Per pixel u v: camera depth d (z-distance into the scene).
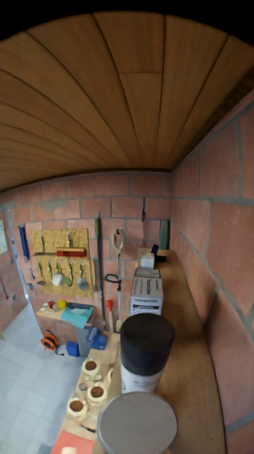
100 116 0.332
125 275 1.652
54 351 2.244
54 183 1.344
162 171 1.163
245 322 0.226
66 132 0.420
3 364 1.815
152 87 0.182
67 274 1.739
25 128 0.307
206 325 0.415
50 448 0.888
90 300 1.863
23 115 0.230
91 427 0.703
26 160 0.648
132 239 1.483
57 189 1.368
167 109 0.275
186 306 0.527
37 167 0.863
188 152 0.565
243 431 0.113
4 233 2.441
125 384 0.201
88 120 0.351
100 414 0.090
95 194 1.352
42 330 2.321
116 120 0.364
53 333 2.291
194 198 0.592
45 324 2.232
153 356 0.152
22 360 1.977
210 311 0.402
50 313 1.801
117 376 0.306
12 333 2.456
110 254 1.581
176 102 0.231
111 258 1.600
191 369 0.308
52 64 0.083
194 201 0.587
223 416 0.187
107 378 1.058
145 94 0.213
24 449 0.767
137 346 0.154
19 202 1.470
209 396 0.237
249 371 0.173
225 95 0.142
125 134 0.488
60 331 2.231
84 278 1.724
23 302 3.157
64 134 0.435
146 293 0.297
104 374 1.109
